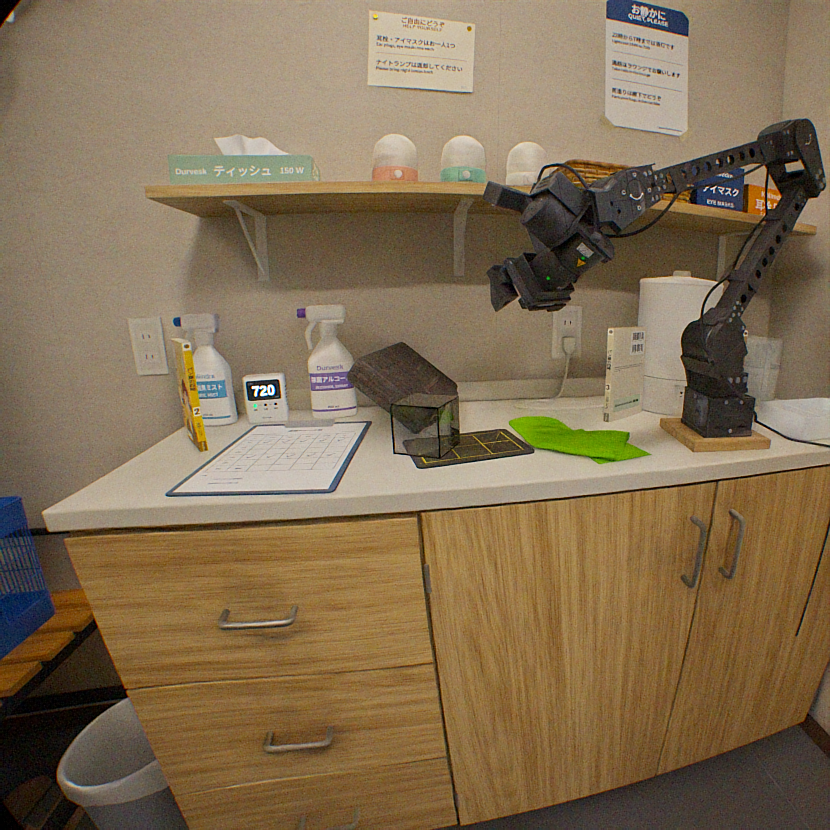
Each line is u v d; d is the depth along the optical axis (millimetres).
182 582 508
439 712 673
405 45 778
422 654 631
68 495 825
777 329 1146
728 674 840
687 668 796
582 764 805
